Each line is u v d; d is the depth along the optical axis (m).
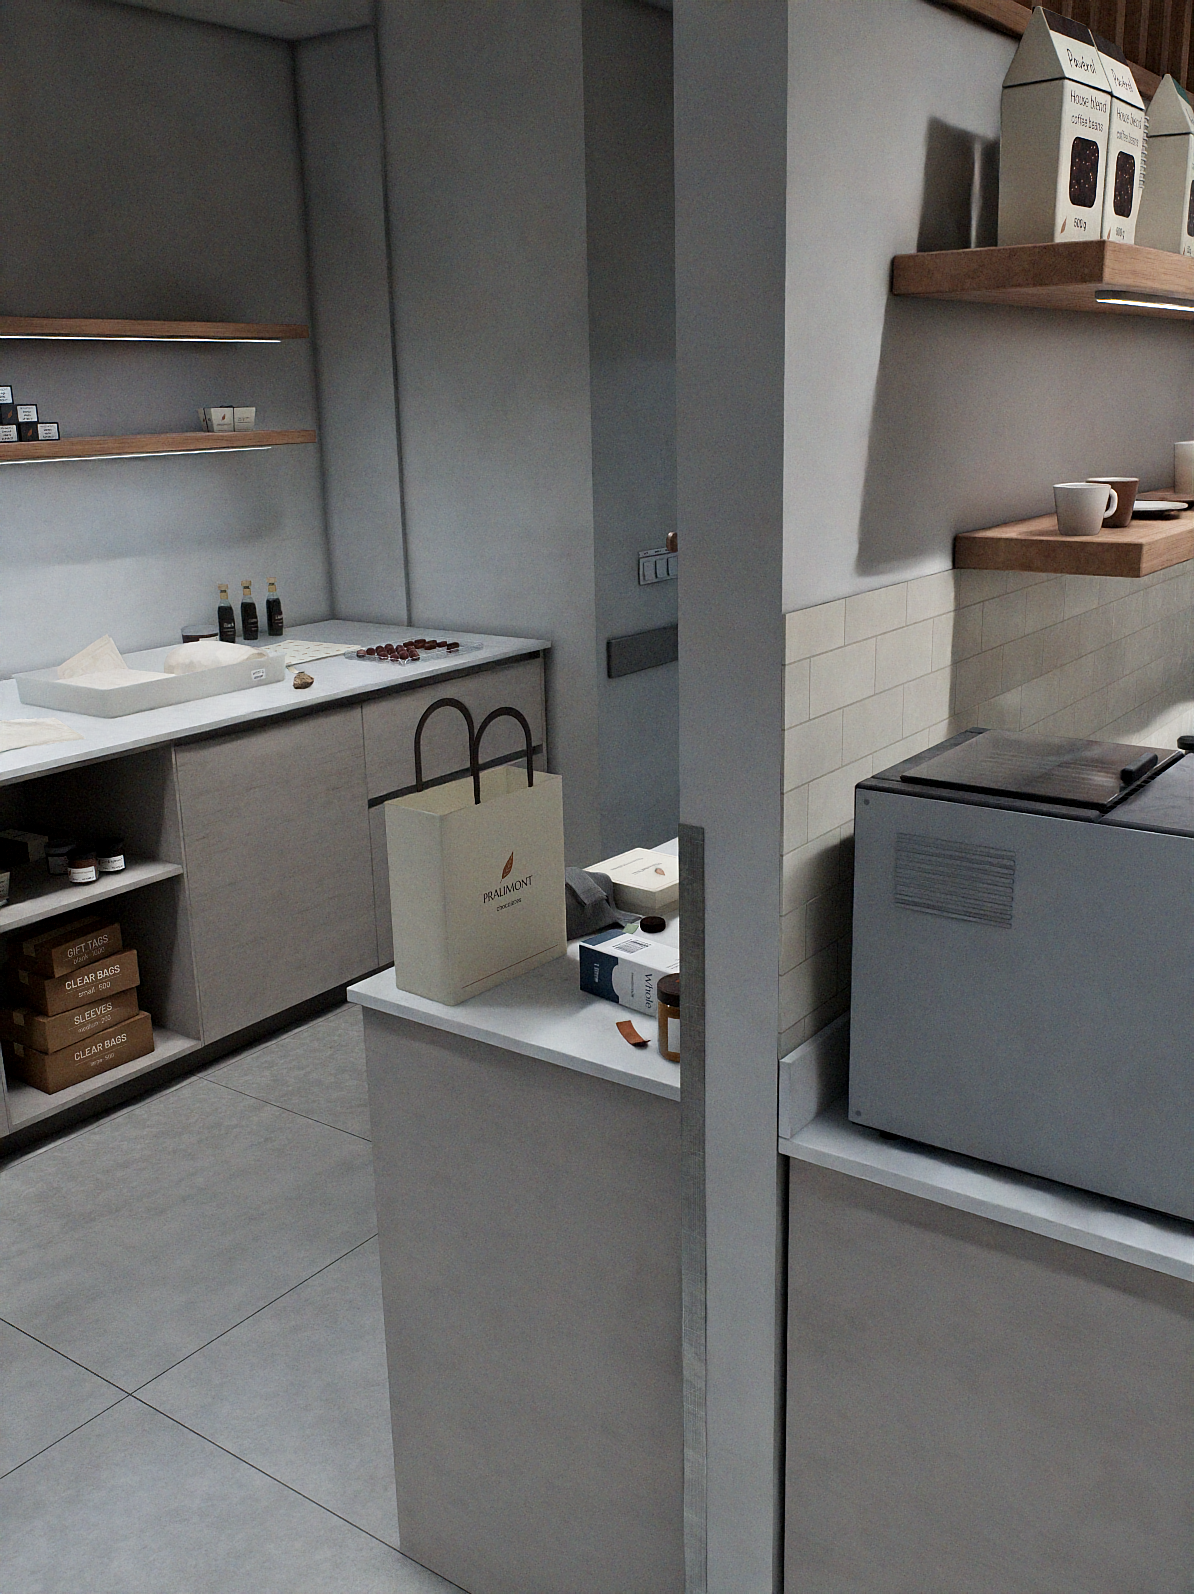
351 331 4.943
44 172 4.170
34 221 4.166
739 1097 1.601
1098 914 1.357
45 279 4.218
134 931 3.876
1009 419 1.835
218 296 4.709
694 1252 1.689
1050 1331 1.454
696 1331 1.715
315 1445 2.480
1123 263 1.439
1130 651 2.367
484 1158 1.936
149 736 3.529
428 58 4.533
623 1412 1.891
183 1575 2.212
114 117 4.324
